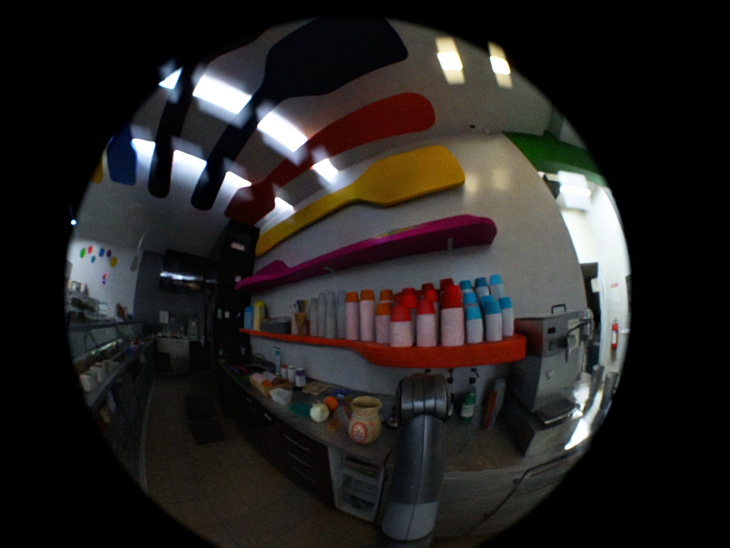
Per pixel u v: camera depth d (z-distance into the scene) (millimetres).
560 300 370
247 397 1005
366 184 1159
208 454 667
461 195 804
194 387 1958
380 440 533
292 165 1175
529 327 380
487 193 686
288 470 679
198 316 3164
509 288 620
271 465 872
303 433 619
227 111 402
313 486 540
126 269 1260
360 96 580
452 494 187
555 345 224
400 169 998
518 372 422
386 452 444
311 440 588
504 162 544
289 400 904
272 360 1732
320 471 532
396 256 1021
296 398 979
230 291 2100
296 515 341
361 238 1232
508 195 586
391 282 1057
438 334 651
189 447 598
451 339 510
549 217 386
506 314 474
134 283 1528
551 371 206
